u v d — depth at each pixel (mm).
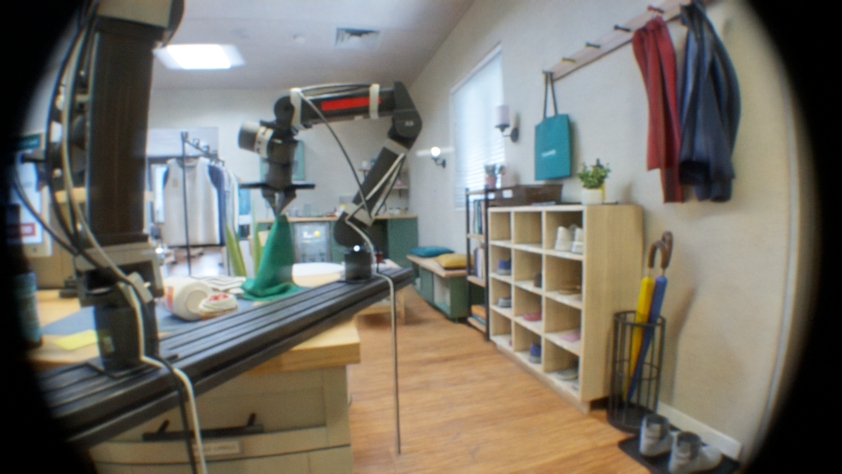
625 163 1641
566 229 1651
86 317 622
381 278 810
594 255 1480
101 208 299
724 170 1076
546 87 2124
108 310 307
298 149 5113
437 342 2539
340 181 5587
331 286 724
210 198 2578
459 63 3541
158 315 652
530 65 2354
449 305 3171
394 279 820
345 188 5614
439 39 3869
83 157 479
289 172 765
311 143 5440
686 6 1149
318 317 553
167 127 4882
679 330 1383
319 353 506
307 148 5429
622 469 1164
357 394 1824
